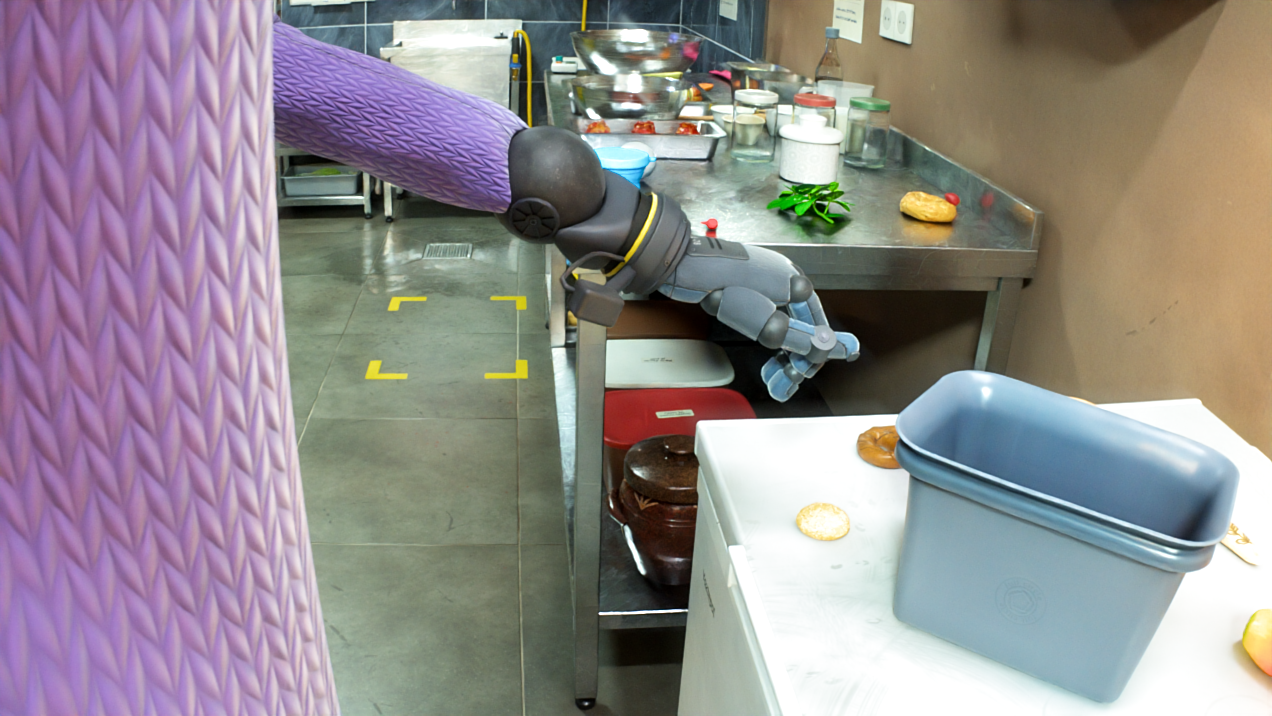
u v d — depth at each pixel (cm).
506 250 397.0
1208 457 49.9
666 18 452.5
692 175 161.9
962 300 164.2
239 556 14.7
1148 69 104.1
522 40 448.8
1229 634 53.4
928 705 49.9
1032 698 49.8
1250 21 82.6
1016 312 137.7
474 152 52.2
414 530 208.5
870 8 203.5
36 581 11.0
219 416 13.8
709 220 131.4
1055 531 47.2
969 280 135.5
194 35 11.6
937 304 175.1
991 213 144.5
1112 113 113.6
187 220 12.3
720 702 73.5
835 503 70.5
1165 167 102.6
